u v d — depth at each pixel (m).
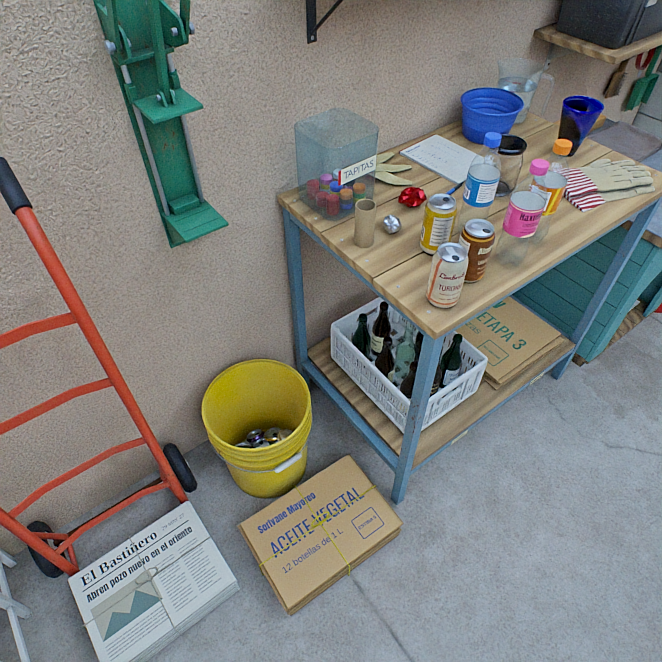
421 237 1.082
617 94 1.950
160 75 0.834
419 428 1.259
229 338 1.493
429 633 1.359
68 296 0.872
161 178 1.041
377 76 1.231
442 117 1.468
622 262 1.469
